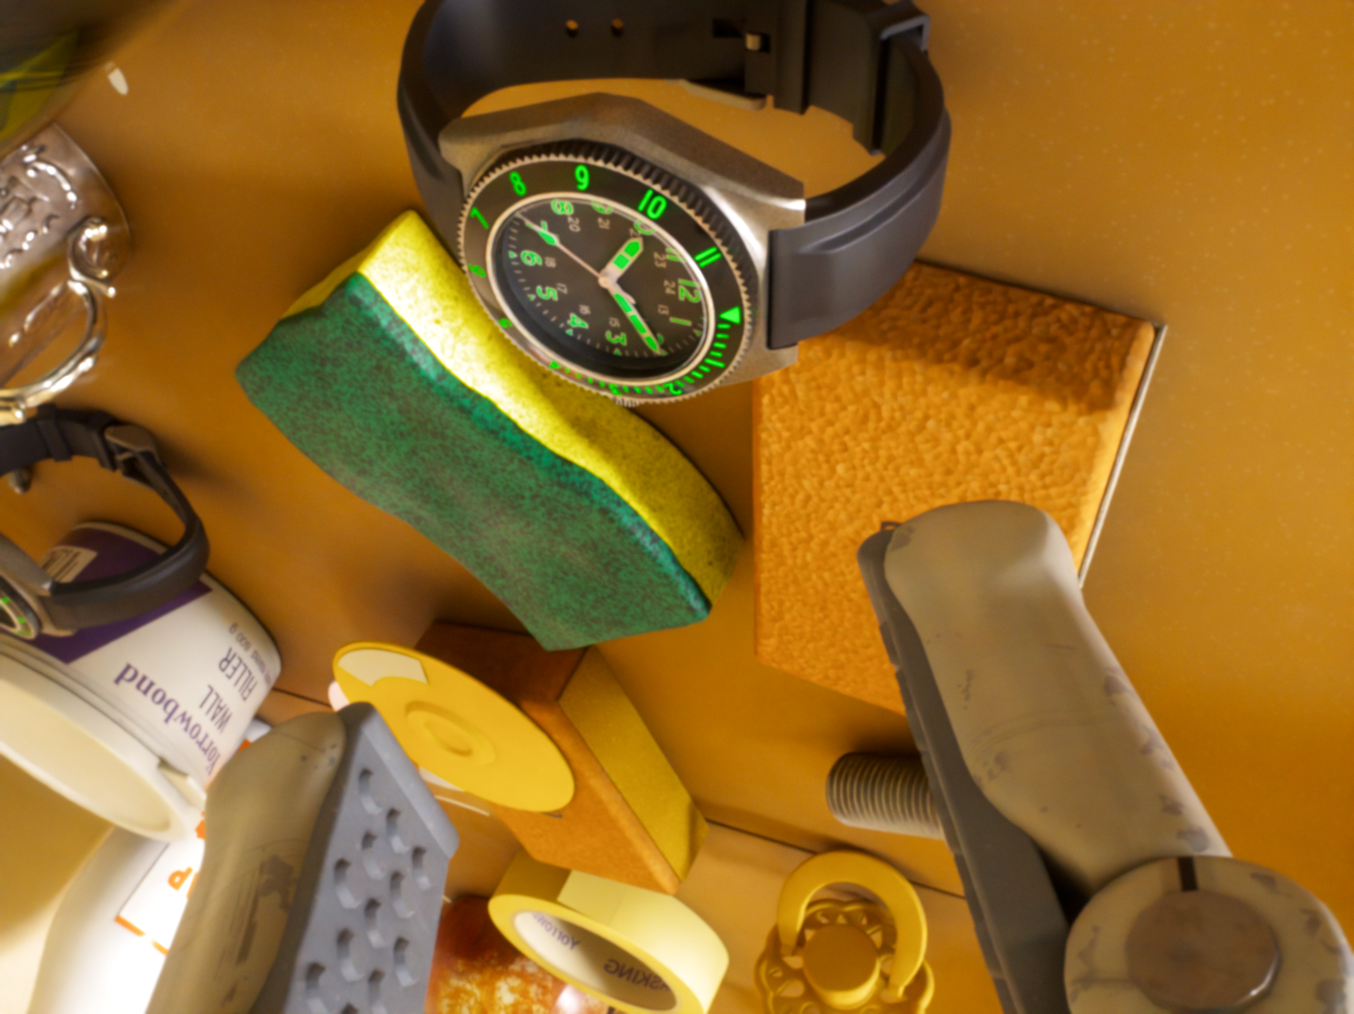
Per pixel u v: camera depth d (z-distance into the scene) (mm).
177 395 383
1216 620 262
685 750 411
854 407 221
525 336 178
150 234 326
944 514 88
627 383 178
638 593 300
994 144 204
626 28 204
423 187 182
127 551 465
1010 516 86
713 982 527
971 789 70
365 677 402
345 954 83
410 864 96
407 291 270
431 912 97
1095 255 211
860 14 187
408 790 99
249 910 82
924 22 184
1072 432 204
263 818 89
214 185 299
